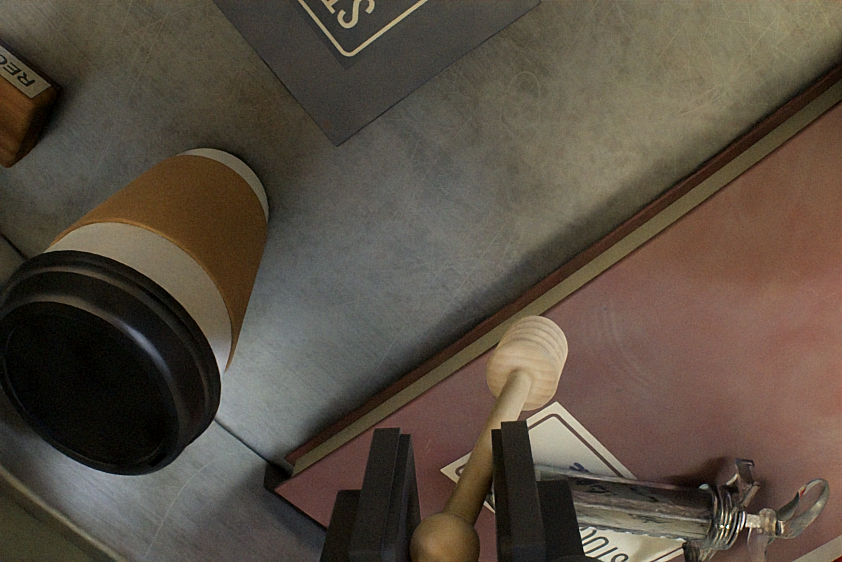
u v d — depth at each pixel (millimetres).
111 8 217
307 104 214
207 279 181
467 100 226
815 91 209
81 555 252
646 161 232
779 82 212
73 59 227
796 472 276
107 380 162
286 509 317
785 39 204
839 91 202
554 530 114
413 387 285
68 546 250
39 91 220
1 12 218
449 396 265
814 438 264
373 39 201
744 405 257
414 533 118
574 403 262
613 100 222
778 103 215
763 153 214
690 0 201
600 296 236
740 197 212
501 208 246
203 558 265
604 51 213
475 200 245
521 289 263
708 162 228
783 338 239
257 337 286
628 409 262
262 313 280
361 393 298
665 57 212
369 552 101
